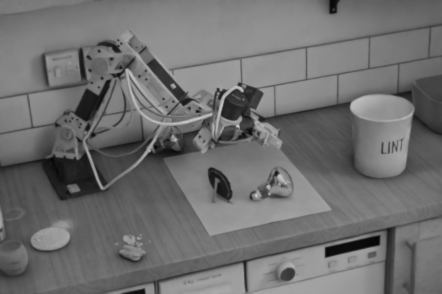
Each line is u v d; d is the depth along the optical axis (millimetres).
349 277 2311
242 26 2564
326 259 2256
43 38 2402
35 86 2450
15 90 2438
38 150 2520
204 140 2208
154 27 2485
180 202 2296
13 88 2434
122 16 2444
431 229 2286
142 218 2236
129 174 2438
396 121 2269
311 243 2164
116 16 2438
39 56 2419
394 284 2325
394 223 2217
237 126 2229
